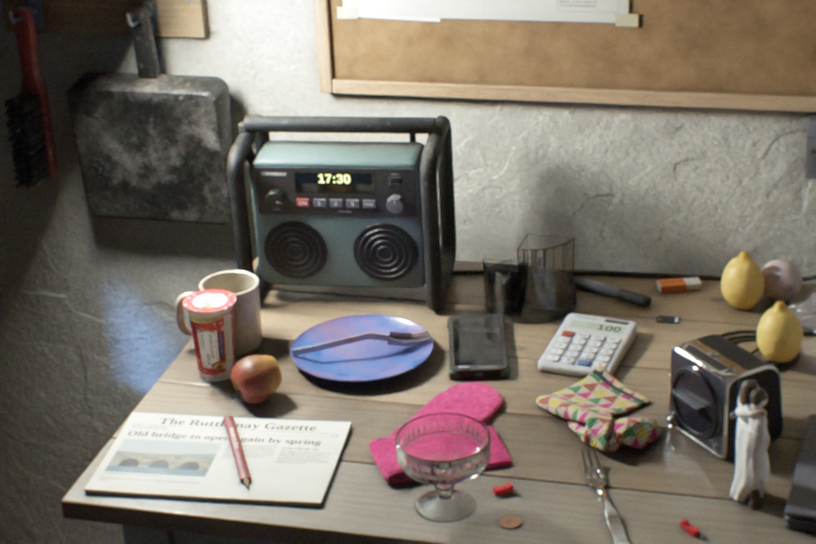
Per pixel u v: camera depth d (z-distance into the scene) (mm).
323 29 2438
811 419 1976
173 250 2697
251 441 2028
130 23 2431
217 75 2542
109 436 2894
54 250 2759
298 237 2344
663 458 1955
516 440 2010
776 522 1821
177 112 2482
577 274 2436
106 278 2755
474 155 2484
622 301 2348
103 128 2533
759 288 2276
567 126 2425
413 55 2426
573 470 1940
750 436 1811
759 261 2434
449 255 2452
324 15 2429
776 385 1934
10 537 3055
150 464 1990
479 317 2290
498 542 1812
